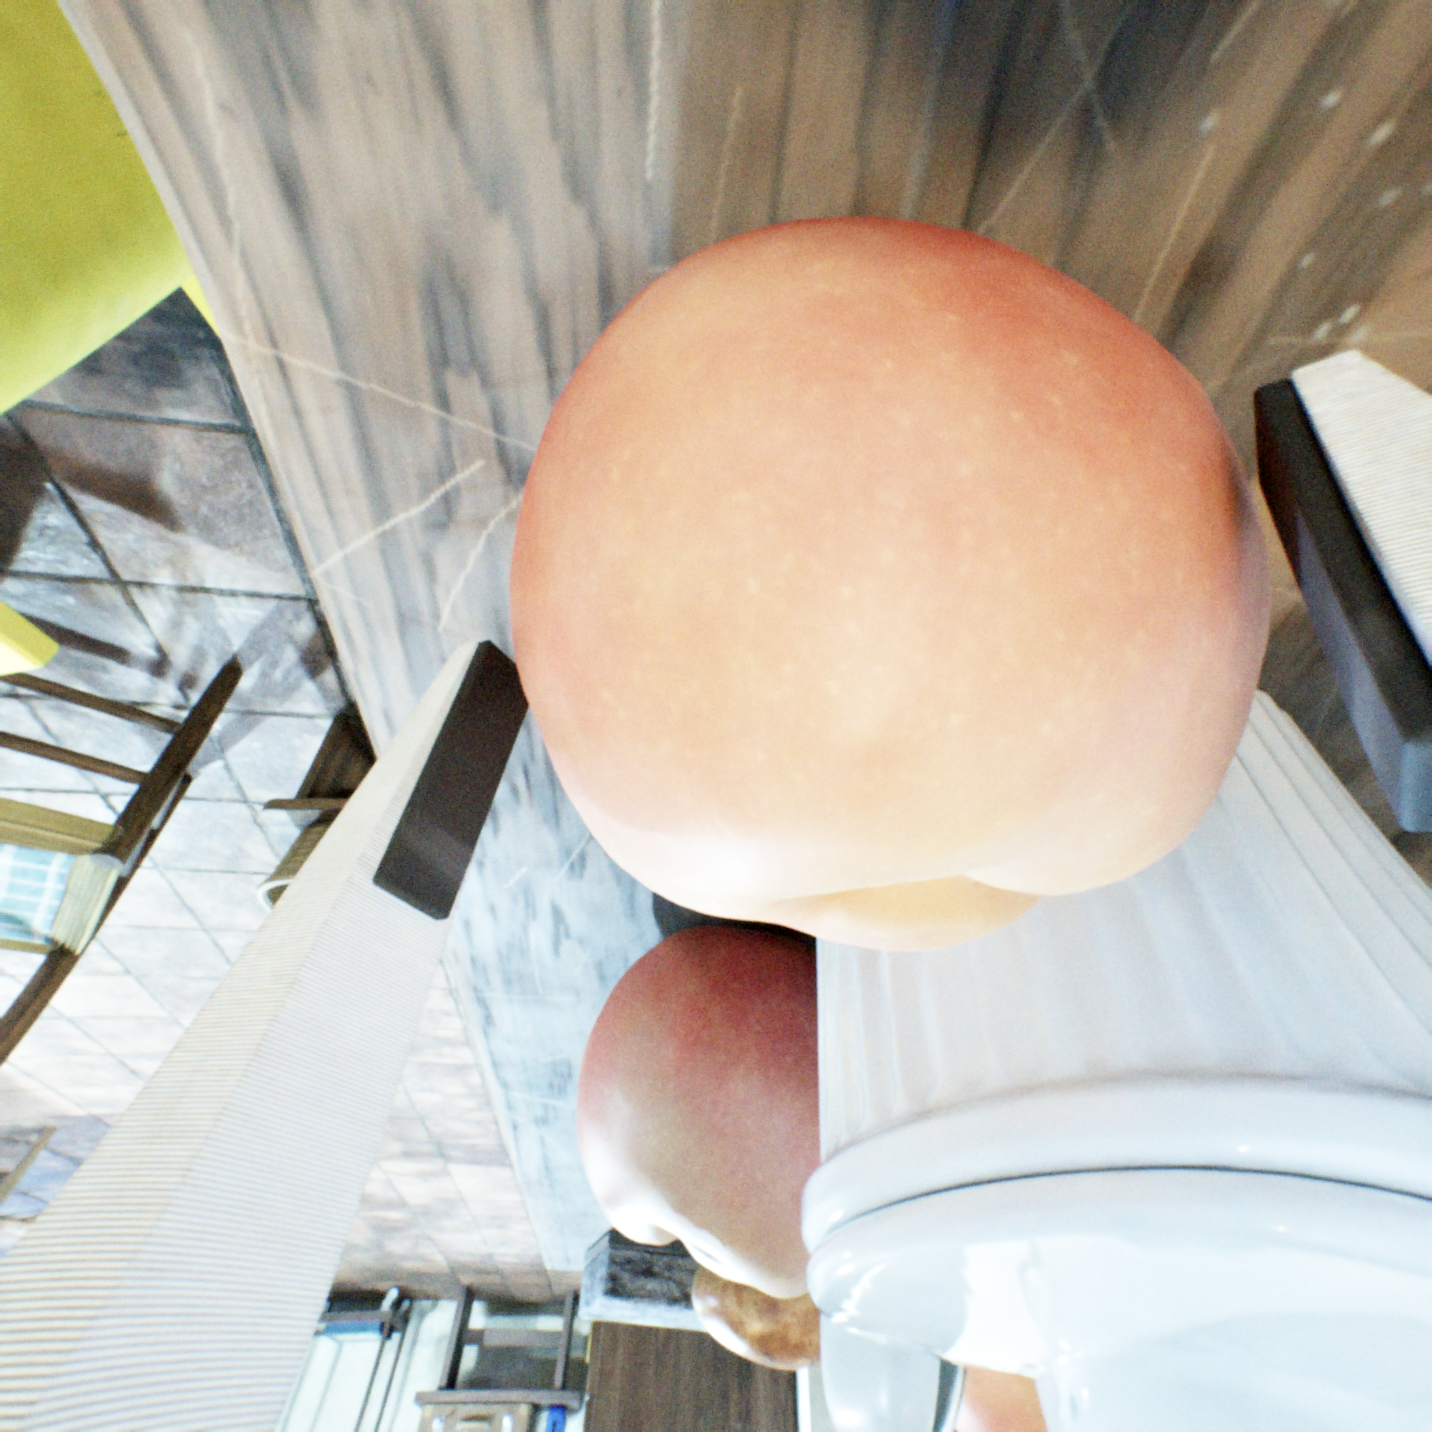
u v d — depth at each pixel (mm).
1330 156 99
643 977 205
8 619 290
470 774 91
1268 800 126
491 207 103
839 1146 125
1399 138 98
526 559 76
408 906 84
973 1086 107
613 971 253
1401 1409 102
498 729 96
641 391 65
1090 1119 94
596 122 97
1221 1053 97
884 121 95
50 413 989
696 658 60
